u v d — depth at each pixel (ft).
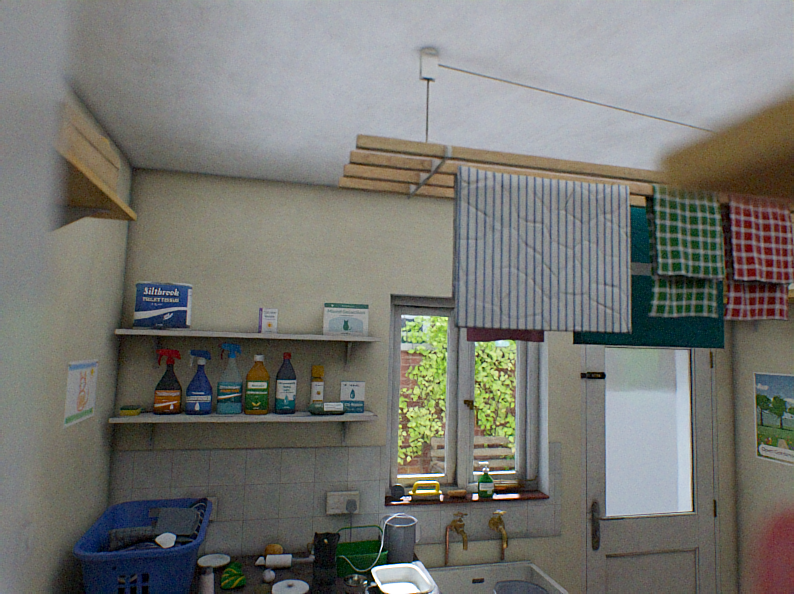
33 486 4.809
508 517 8.543
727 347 9.863
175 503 7.174
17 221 0.550
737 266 4.742
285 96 5.277
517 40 4.207
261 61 4.629
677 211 4.611
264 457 7.709
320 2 3.804
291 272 8.029
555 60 4.483
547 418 8.889
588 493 8.945
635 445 9.306
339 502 7.802
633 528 9.101
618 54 4.366
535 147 6.433
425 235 8.595
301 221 8.126
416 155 3.779
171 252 7.638
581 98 5.147
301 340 7.986
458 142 6.343
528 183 4.300
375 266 8.353
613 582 8.979
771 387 9.086
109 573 5.380
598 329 4.351
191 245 7.712
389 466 8.493
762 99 5.067
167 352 7.183
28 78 0.559
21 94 0.546
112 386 7.115
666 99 5.120
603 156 6.669
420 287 8.506
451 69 4.464
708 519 9.477
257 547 7.591
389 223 8.464
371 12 3.903
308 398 7.945
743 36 4.071
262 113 5.686
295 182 8.112
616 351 9.360
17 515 0.583
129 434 7.322
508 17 3.917
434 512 8.256
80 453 6.000
